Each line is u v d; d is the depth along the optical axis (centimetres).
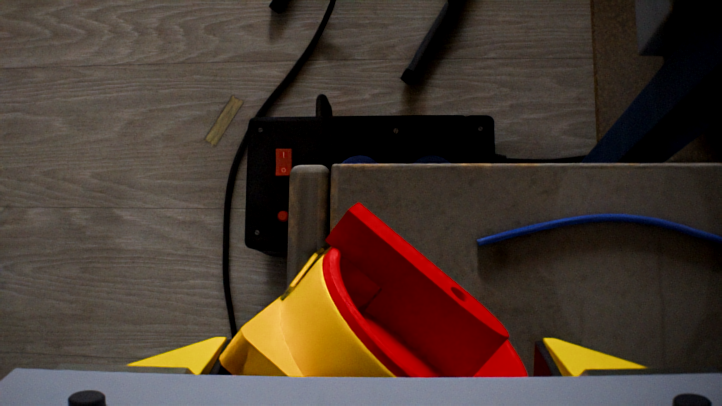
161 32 121.5
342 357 18.8
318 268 20.4
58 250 118.2
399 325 20.9
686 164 32.0
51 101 121.9
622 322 31.3
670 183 31.9
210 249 115.6
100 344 115.3
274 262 114.3
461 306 20.3
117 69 121.4
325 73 117.6
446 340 20.6
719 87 43.1
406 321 20.8
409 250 21.1
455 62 115.6
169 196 117.5
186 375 15.5
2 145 121.8
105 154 119.6
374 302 21.0
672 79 48.5
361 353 18.6
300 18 119.3
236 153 116.6
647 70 92.4
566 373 18.4
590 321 31.5
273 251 105.5
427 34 115.3
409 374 18.3
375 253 20.8
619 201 32.1
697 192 31.7
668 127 52.1
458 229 32.6
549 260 32.0
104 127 120.2
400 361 18.4
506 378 15.2
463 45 115.9
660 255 31.5
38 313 117.1
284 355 19.5
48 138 121.0
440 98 115.1
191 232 116.3
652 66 92.4
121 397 14.5
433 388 14.8
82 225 118.3
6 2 125.4
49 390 14.7
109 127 120.1
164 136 118.9
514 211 32.5
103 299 116.3
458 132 100.5
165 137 118.9
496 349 20.7
